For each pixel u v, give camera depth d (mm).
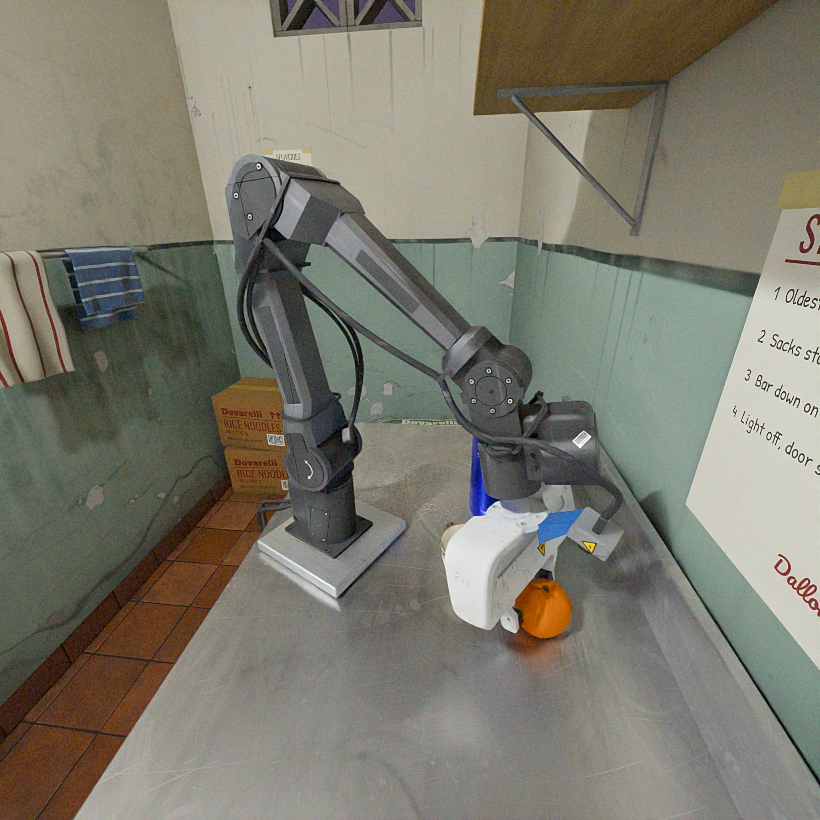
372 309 1998
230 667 395
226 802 302
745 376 346
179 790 308
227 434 2016
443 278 1897
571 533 353
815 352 280
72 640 1293
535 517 393
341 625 435
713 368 393
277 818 293
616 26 362
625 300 607
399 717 353
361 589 479
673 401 463
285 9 1635
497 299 1906
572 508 467
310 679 383
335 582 468
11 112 1062
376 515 577
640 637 418
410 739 337
